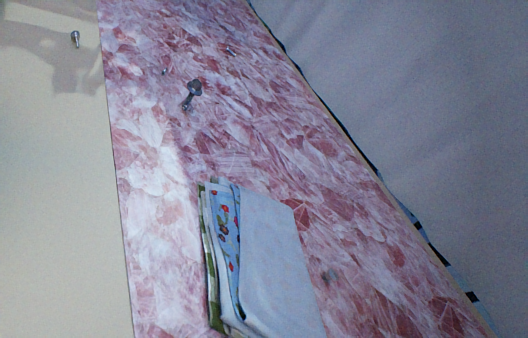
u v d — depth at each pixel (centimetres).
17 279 22.9
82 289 24.0
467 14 43.1
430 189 45.5
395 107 50.7
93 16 52.1
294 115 54.6
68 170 30.6
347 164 50.3
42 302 22.5
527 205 36.3
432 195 45.5
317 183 43.9
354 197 45.0
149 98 42.6
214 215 32.0
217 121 44.9
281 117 52.5
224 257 28.1
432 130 46.1
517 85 38.1
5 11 44.0
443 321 35.4
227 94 51.0
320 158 48.5
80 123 35.2
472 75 41.8
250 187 38.3
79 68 41.7
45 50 41.5
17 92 34.8
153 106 41.8
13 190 27.2
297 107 57.1
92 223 27.9
